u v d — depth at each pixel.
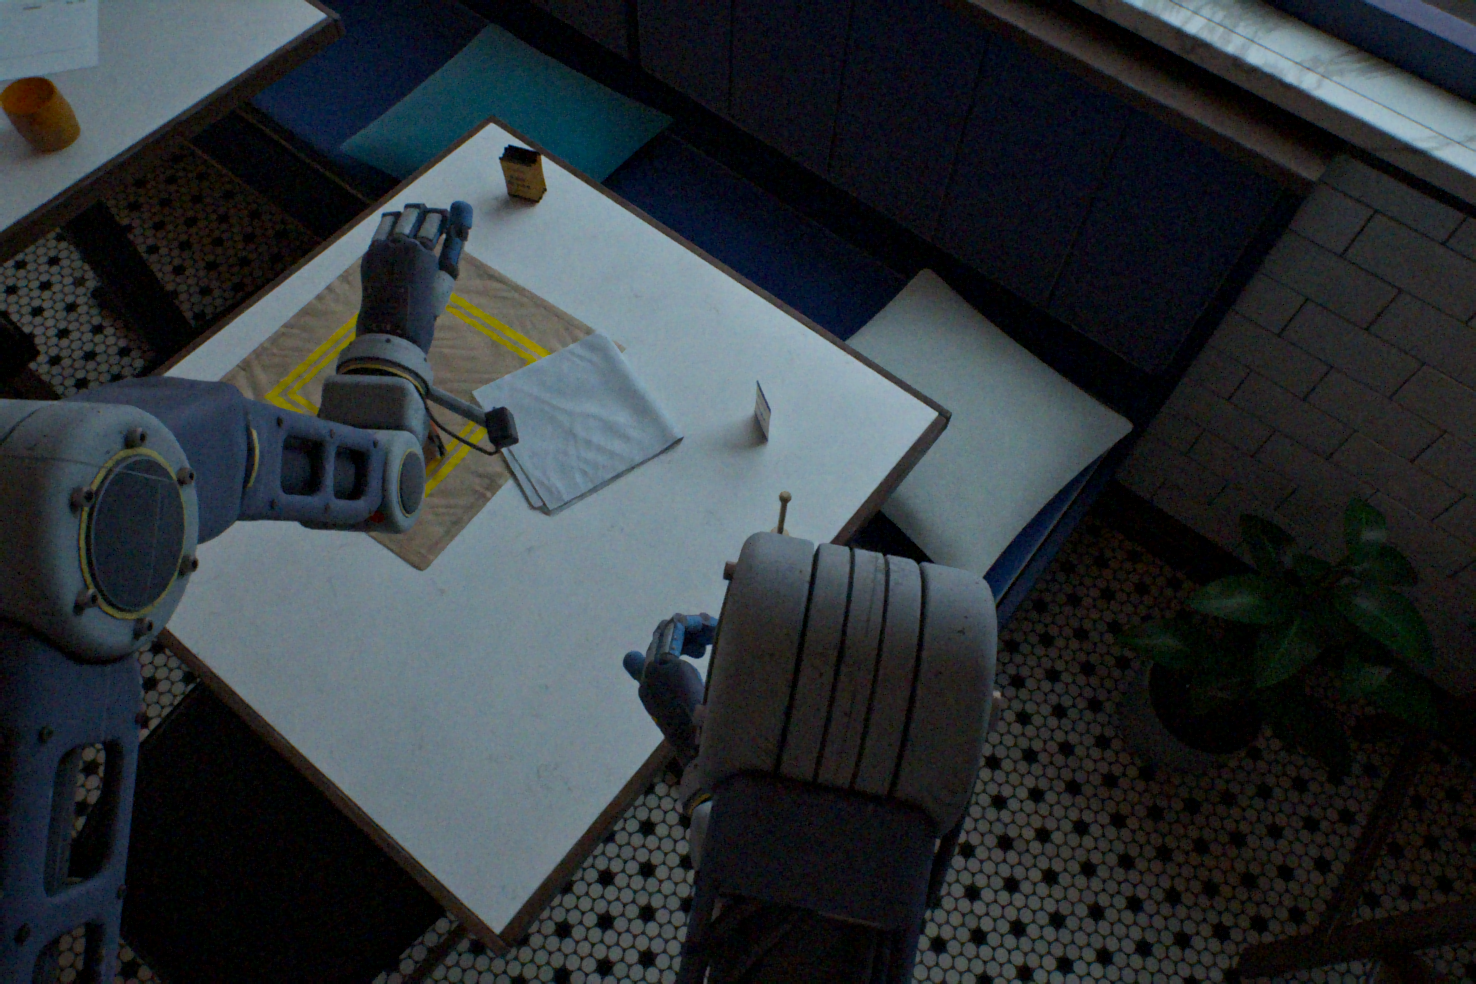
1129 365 1.581
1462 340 1.247
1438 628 1.600
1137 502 1.847
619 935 1.596
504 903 0.914
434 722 0.984
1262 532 1.439
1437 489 1.420
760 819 0.354
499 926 0.905
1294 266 1.320
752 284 1.236
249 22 1.407
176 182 2.247
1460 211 1.143
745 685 0.349
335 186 1.793
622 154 1.629
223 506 0.495
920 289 1.515
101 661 0.411
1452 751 1.776
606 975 1.570
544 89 1.628
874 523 1.410
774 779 0.356
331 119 1.712
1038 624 1.854
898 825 0.353
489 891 0.918
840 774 0.354
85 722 0.397
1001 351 1.441
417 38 1.806
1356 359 1.358
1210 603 1.325
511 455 1.113
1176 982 1.594
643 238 1.261
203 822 1.215
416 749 0.972
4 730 0.367
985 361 1.423
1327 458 1.507
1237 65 1.149
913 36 1.369
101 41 1.381
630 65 1.839
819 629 0.353
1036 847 1.678
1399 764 1.575
